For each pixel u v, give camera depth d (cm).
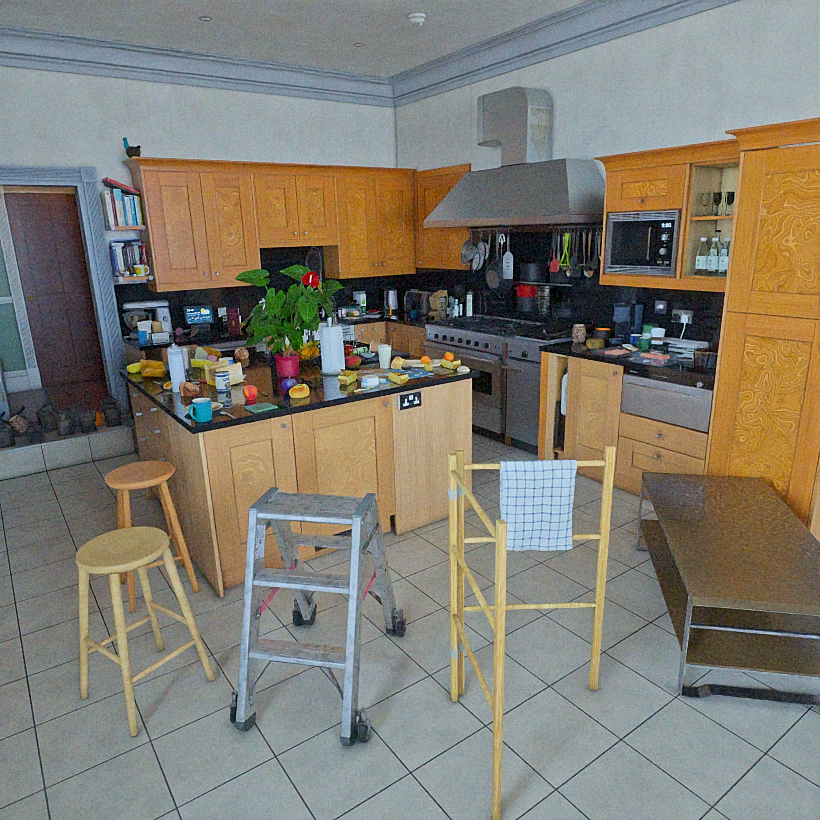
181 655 261.8
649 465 387.6
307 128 591.2
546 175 449.5
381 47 503.1
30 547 358.2
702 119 386.9
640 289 443.6
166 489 294.7
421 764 204.8
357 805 190.7
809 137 281.4
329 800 192.5
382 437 339.9
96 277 513.1
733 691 228.9
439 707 229.5
